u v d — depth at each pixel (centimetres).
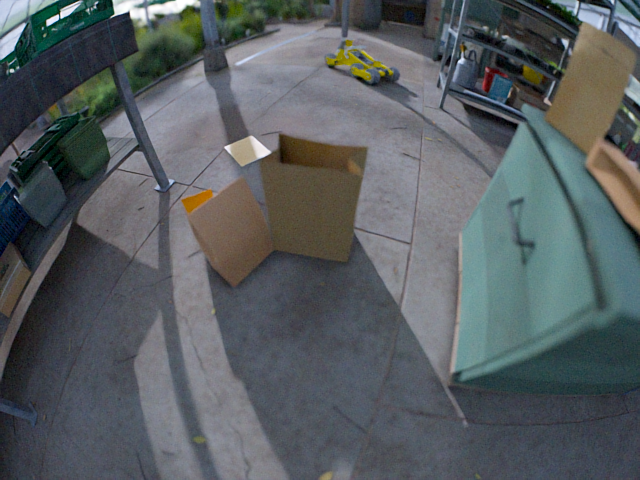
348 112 144.3
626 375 24.6
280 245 81.3
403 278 78.5
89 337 60.0
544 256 31.7
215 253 62.8
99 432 42.0
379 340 66.8
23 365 44.8
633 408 32.7
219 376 59.3
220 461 45.2
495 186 57.5
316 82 177.3
